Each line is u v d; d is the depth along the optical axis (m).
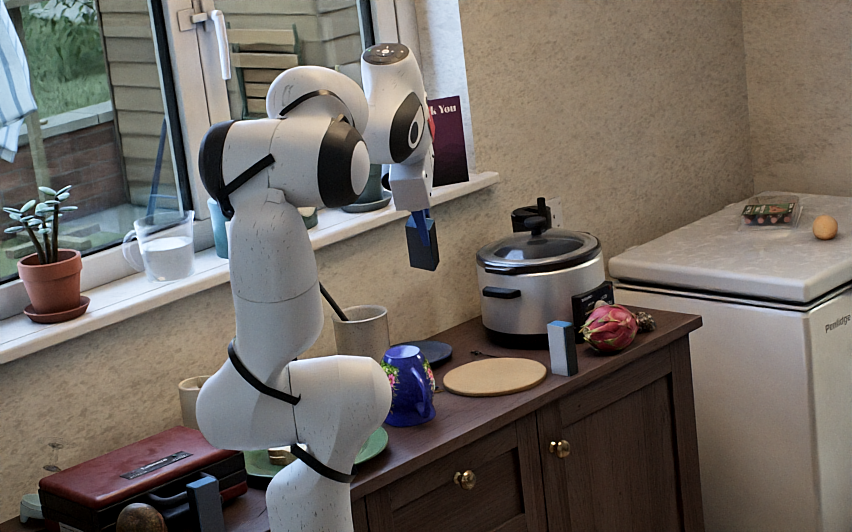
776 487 3.949
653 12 4.234
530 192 3.991
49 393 3.151
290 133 2.370
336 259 3.600
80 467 3.007
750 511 4.014
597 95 4.121
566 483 3.484
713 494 4.070
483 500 3.331
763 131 4.534
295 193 2.372
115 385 3.249
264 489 3.090
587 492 3.546
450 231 3.824
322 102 2.431
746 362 3.911
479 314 3.915
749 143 4.563
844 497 3.957
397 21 3.819
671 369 3.687
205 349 3.387
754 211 4.196
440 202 3.742
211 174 2.392
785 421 3.885
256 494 3.073
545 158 4.015
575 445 3.505
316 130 2.372
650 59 4.244
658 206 4.324
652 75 4.256
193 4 3.436
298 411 2.467
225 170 2.384
